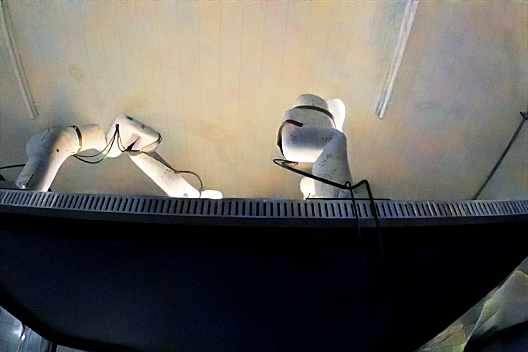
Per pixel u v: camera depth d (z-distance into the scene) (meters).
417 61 2.013
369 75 2.102
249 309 1.001
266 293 0.914
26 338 1.866
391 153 2.606
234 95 2.200
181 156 2.577
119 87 2.095
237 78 2.107
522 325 0.920
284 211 0.628
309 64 2.045
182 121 2.336
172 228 0.631
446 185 2.904
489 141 2.514
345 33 1.888
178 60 1.987
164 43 1.893
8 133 2.284
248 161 2.636
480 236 0.685
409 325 1.225
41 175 0.767
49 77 1.967
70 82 2.021
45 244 0.742
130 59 1.951
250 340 1.251
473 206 0.659
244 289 0.893
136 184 2.791
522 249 0.763
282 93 2.200
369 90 2.186
